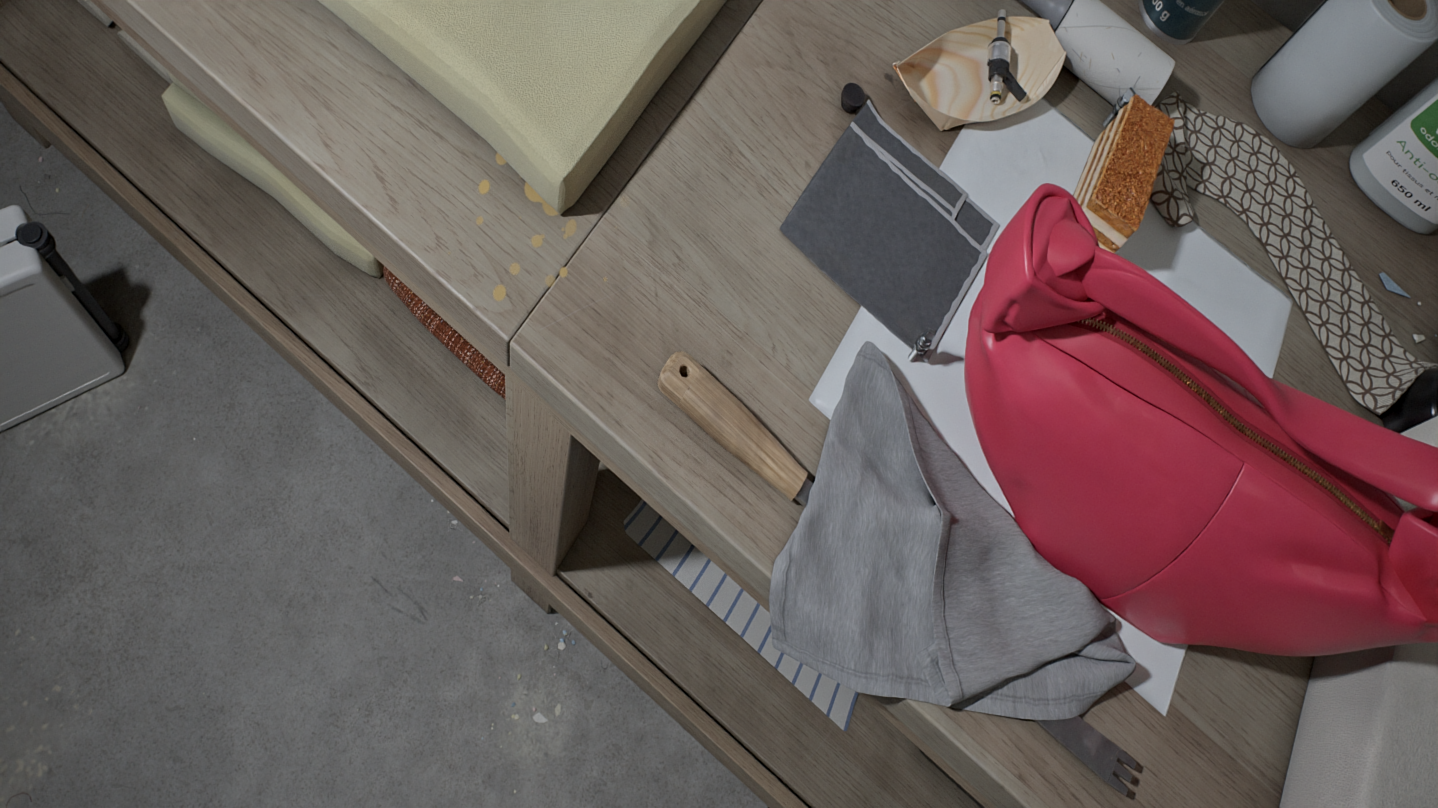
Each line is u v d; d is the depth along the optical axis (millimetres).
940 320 689
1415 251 824
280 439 1412
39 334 1229
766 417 636
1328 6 772
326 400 1448
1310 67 787
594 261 650
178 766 1238
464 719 1331
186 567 1324
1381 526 544
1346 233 814
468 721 1331
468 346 1248
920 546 598
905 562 603
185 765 1240
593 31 659
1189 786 607
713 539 617
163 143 1282
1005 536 622
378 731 1302
